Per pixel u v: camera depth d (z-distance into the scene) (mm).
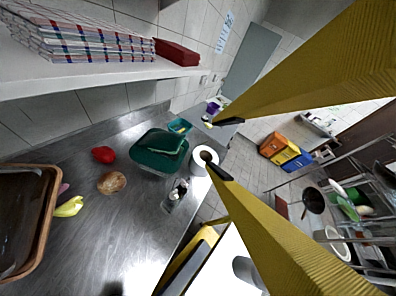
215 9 648
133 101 572
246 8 945
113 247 313
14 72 116
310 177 2733
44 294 216
